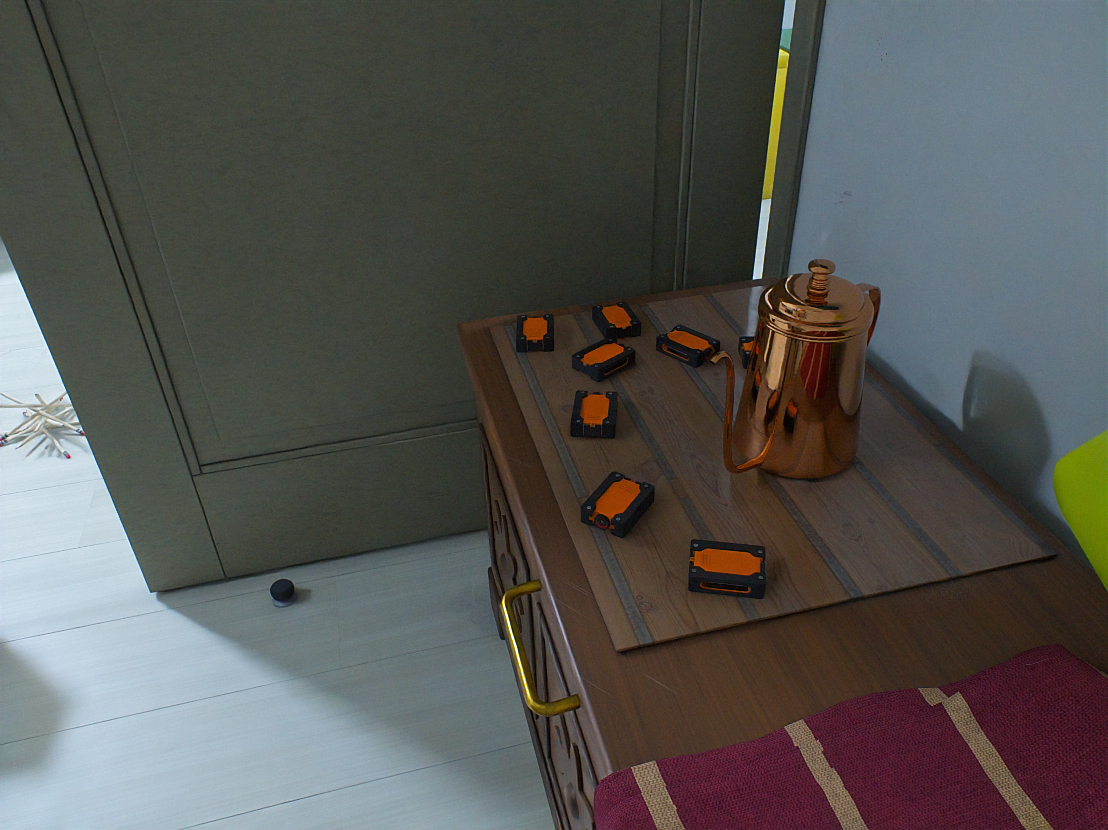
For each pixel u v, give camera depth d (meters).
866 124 1.026
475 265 1.229
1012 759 0.567
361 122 1.086
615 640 0.661
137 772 1.151
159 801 1.116
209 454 1.295
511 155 1.156
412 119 1.099
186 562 1.383
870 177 1.035
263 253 1.146
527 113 1.131
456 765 1.142
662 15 1.110
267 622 1.353
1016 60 0.793
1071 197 0.757
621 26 1.101
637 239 1.270
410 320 1.251
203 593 1.408
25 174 1.025
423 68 1.070
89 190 1.051
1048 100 0.765
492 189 1.175
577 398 0.900
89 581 1.438
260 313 1.190
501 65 1.090
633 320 1.033
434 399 1.334
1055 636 0.661
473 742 1.169
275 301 1.186
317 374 1.262
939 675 0.634
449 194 1.164
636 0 1.089
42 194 1.041
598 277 1.289
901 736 0.588
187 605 1.388
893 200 0.999
